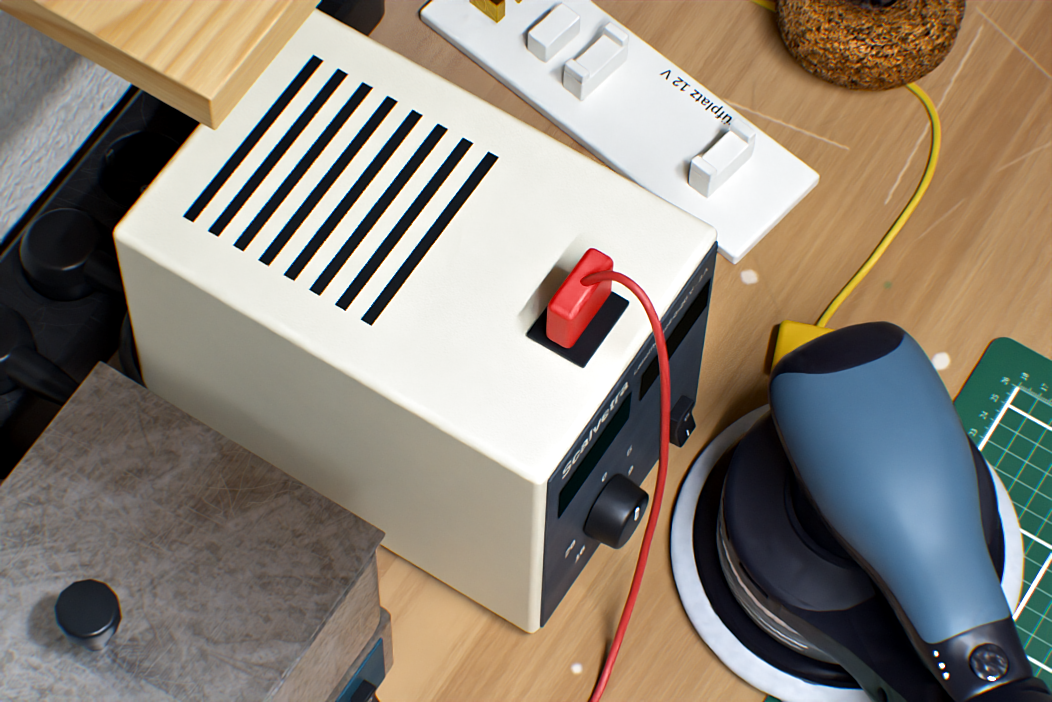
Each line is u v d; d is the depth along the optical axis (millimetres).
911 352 1138
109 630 1044
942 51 1327
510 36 1350
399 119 1157
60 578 1080
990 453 1256
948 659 1093
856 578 1166
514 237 1132
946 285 1299
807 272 1301
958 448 1117
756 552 1174
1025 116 1344
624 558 1232
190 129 1283
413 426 1107
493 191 1142
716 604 1206
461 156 1149
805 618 1161
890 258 1306
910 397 1121
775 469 1189
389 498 1177
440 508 1155
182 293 1136
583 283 1087
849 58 1317
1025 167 1330
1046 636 1215
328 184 1142
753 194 1311
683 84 1339
